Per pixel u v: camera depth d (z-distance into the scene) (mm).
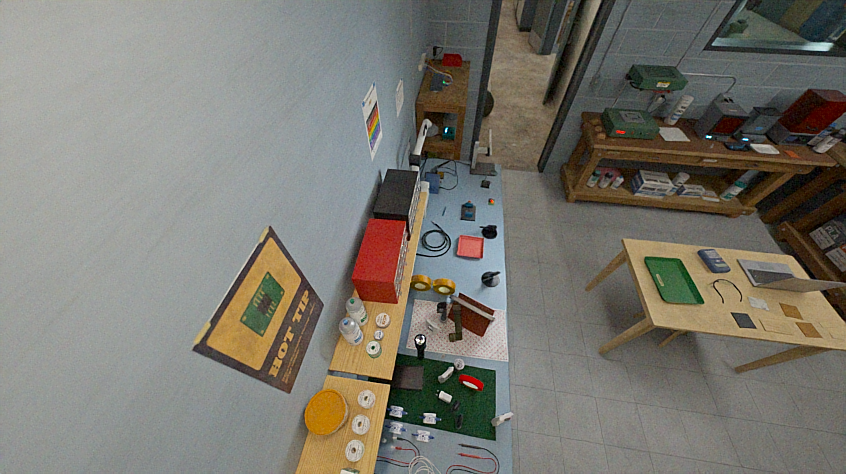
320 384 1020
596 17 2530
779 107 2773
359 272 1109
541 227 3208
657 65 2512
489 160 3958
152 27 356
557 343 2421
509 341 2434
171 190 403
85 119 302
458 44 2743
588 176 3103
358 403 1009
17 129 256
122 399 369
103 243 330
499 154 4041
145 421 403
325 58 797
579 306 2625
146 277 383
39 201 275
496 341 1589
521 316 2570
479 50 2758
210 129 456
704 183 3350
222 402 548
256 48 534
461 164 2553
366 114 1187
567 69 4454
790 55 2445
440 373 1488
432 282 1822
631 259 2039
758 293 1869
